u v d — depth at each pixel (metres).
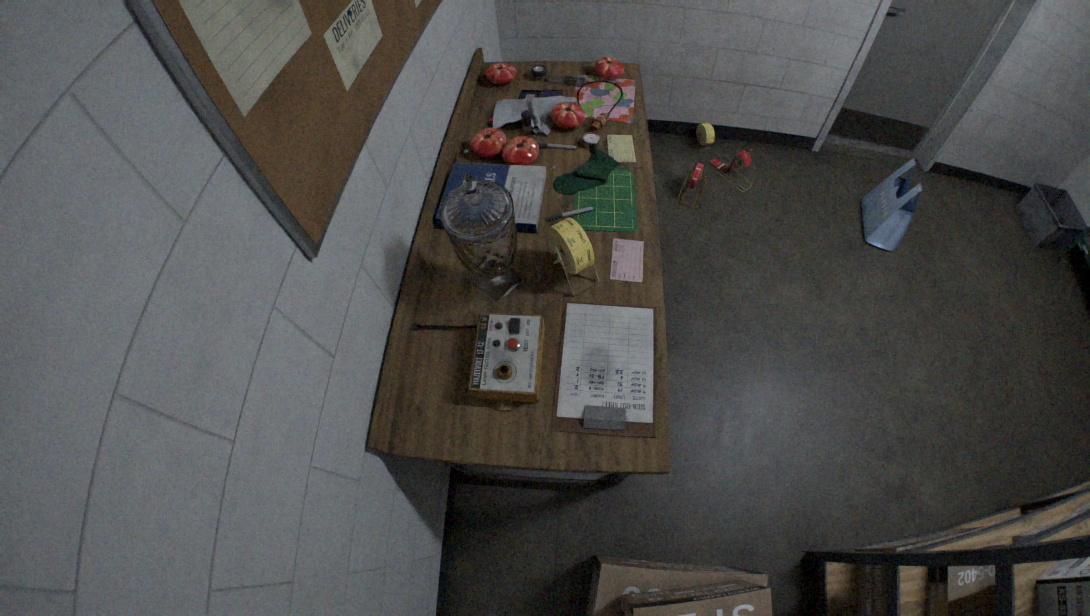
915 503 1.405
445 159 1.244
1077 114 1.520
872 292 1.909
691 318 1.876
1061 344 1.676
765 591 0.886
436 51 1.143
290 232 0.584
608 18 1.835
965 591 0.723
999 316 1.802
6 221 0.168
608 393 0.954
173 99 0.335
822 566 1.241
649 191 1.238
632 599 0.999
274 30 0.454
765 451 1.583
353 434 0.805
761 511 1.470
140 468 0.308
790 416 1.644
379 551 0.883
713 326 1.854
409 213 1.076
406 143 1.015
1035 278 1.915
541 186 1.200
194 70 0.339
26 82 0.160
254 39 0.421
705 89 2.143
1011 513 1.184
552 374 0.984
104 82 0.242
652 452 0.892
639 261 1.120
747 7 1.683
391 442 0.913
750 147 2.399
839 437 1.583
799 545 1.390
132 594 0.256
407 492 1.083
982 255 2.008
